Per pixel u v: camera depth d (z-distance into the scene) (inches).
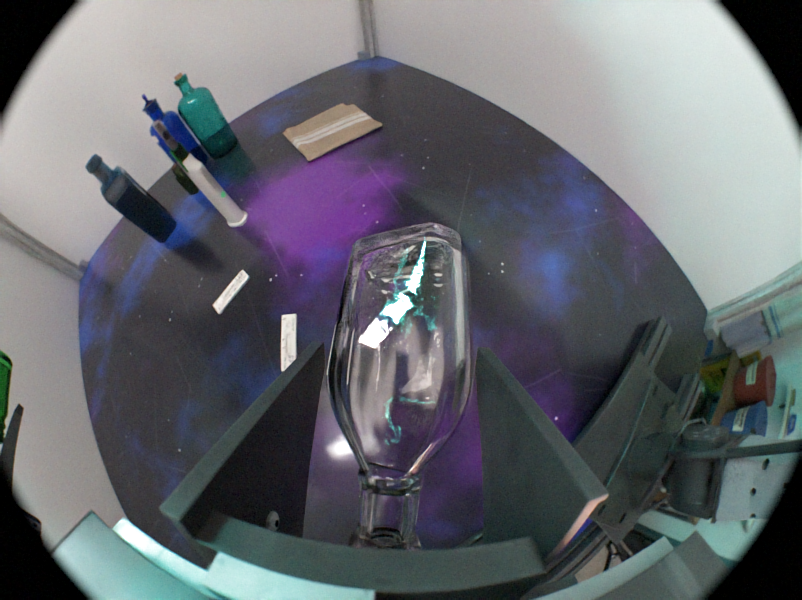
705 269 9.67
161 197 16.82
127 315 12.81
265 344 11.71
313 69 20.95
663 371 9.69
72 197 10.43
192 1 7.14
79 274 14.46
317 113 18.33
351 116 17.43
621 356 10.37
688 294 11.07
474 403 10.35
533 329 11.29
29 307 6.61
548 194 14.04
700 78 3.67
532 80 13.39
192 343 11.87
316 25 16.46
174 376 11.21
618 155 12.05
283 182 15.42
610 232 12.95
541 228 13.18
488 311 11.73
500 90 16.28
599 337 10.85
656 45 4.60
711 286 9.57
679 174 8.67
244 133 18.48
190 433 10.07
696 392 7.84
